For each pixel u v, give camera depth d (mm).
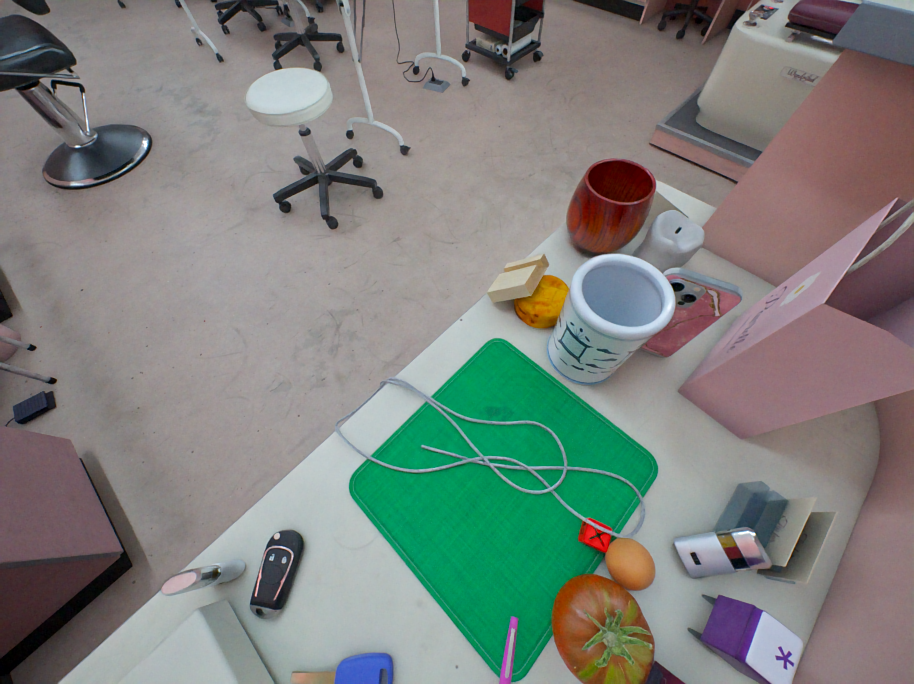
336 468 413
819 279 311
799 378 315
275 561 358
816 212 425
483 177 1788
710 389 400
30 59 1479
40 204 1807
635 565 313
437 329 1374
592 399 442
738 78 1505
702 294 350
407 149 1853
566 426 424
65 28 2811
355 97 2183
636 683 276
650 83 2144
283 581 349
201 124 2101
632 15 2537
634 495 386
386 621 343
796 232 452
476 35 2515
